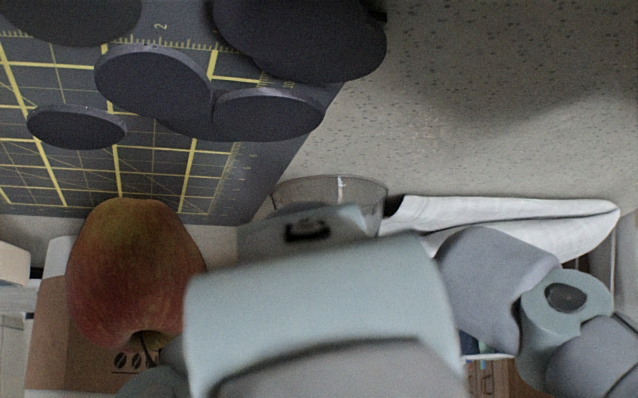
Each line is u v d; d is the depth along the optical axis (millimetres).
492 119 176
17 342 813
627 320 73
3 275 228
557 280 81
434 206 243
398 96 161
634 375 65
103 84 139
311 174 224
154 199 242
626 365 66
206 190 231
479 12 121
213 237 322
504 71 147
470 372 3798
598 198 258
